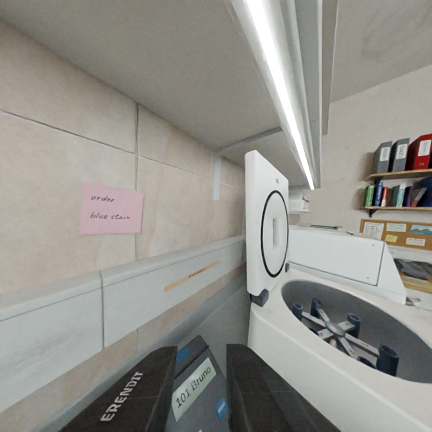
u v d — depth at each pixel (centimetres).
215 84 16.9
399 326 23.4
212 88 17.4
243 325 37.9
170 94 18.8
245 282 59.4
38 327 13.1
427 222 127.9
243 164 45.4
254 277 23.2
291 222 147.7
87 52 14.1
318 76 15.1
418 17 96.3
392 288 33.1
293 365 18.6
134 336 23.9
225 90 17.6
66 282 15.7
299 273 39.3
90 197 17.3
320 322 27.1
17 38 12.5
